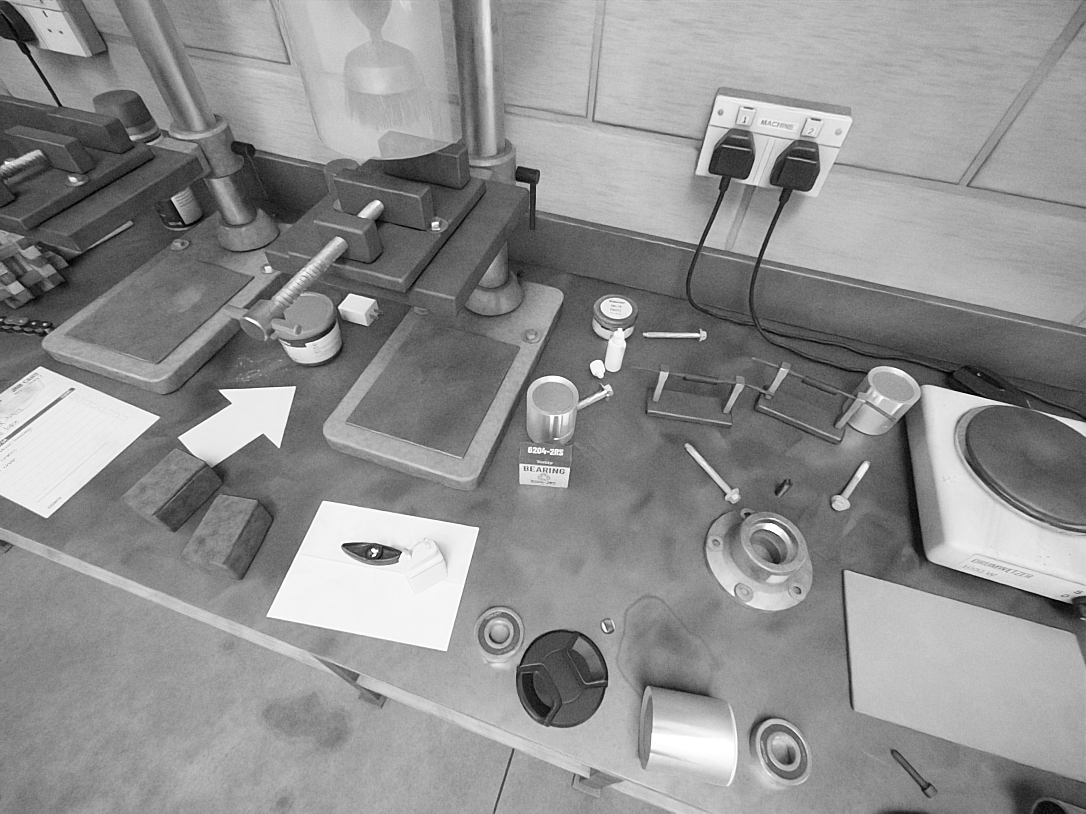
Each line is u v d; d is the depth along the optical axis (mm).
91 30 796
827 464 626
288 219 908
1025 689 472
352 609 500
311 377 683
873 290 699
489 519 565
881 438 653
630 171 704
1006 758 440
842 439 650
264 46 739
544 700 456
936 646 493
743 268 736
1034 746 445
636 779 425
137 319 695
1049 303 660
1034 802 425
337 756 1165
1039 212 591
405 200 408
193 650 1290
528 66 647
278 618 493
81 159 540
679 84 609
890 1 500
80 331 677
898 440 652
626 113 651
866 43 529
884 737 450
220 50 765
